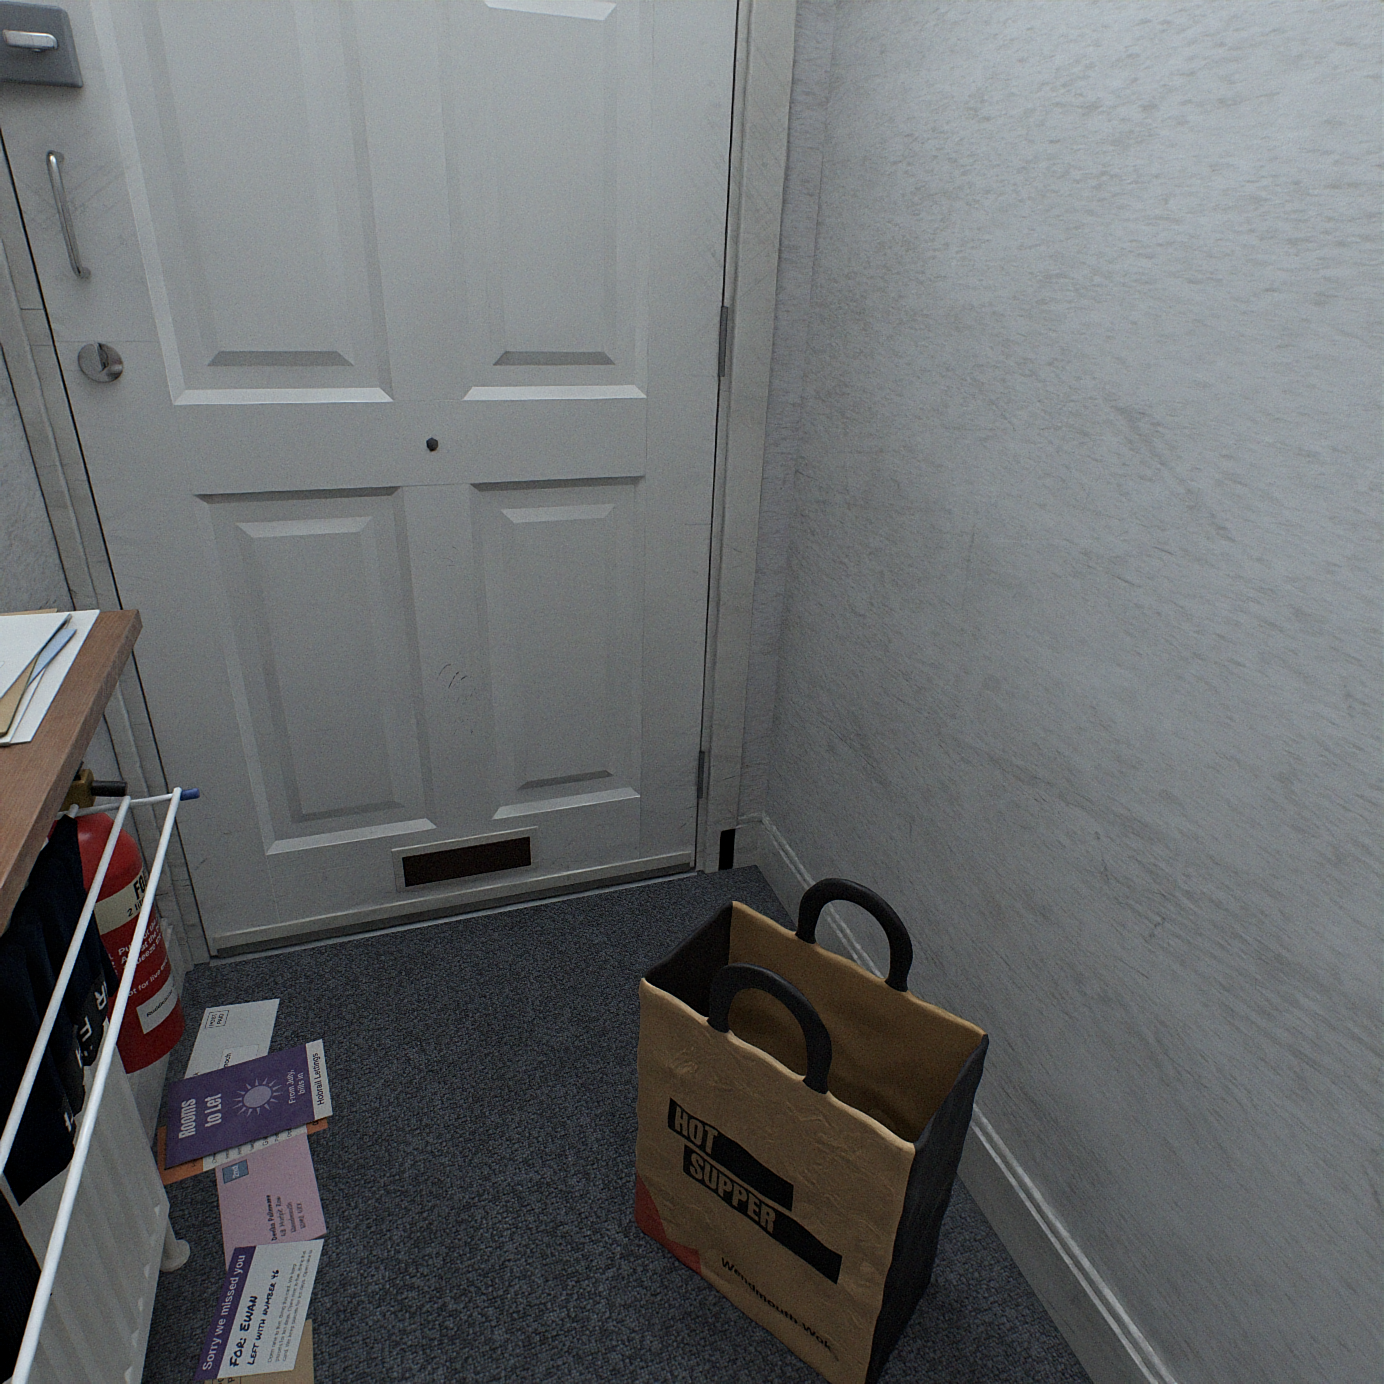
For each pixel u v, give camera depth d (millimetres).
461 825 1618
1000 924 1136
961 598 1136
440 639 1457
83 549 1229
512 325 1296
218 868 1500
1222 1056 839
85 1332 770
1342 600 687
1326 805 717
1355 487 668
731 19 1218
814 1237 962
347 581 1374
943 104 1060
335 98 1124
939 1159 930
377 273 1213
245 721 1417
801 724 1624
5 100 1018
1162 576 842
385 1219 1180
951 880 1228
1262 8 693
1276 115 692
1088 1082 1016
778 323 1417
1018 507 1017
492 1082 1374
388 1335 1058
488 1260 1139
